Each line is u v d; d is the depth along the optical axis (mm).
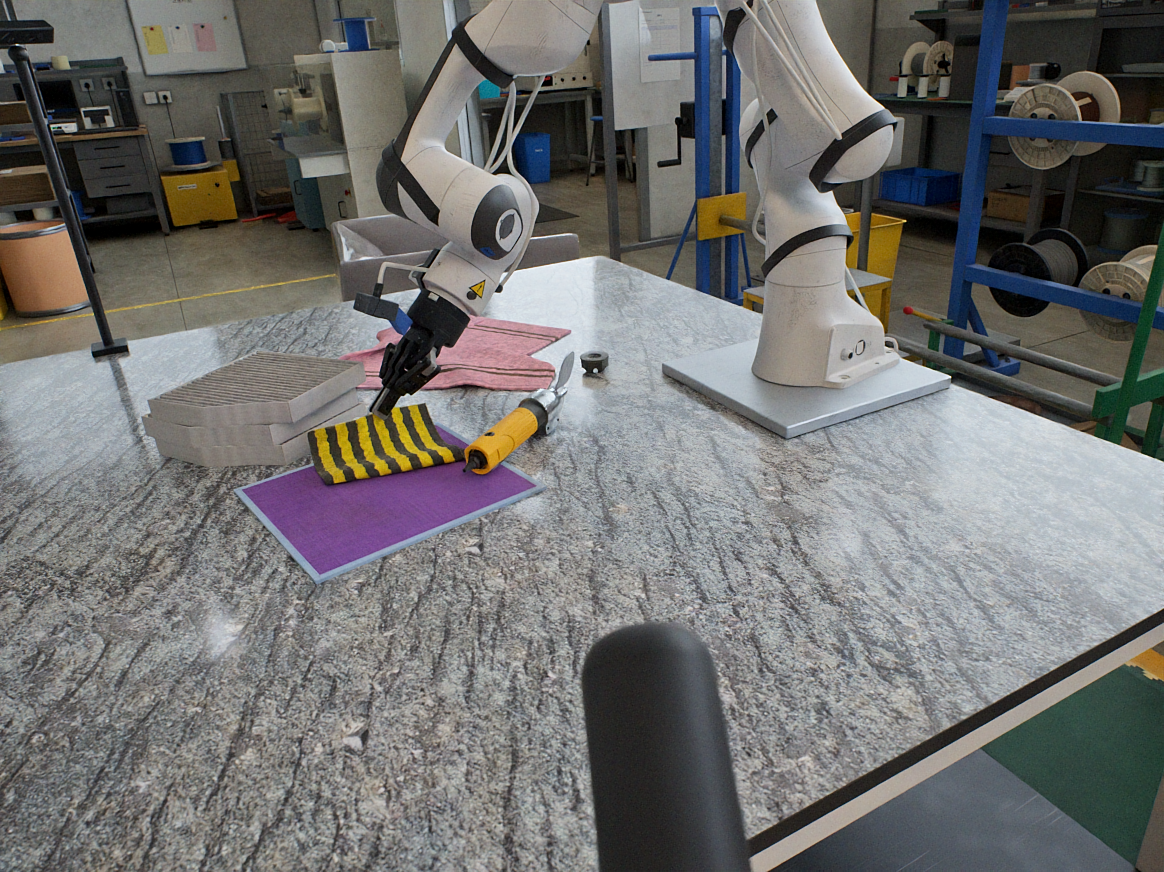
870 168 1044
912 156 5819
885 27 5762
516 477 1033
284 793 614
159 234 6874
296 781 623
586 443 1118
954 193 5341
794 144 1071
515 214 1050
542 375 1341
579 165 8934
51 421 1291
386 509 978
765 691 681
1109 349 3408
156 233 6923
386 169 1030
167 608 831
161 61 6980
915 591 790
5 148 6139
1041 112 2567
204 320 4510
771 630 750
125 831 591
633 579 832
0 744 674
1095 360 3309
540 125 8645
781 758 618
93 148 6372
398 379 1091
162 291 5138
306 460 1118
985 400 1173
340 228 2786
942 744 641
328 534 934
